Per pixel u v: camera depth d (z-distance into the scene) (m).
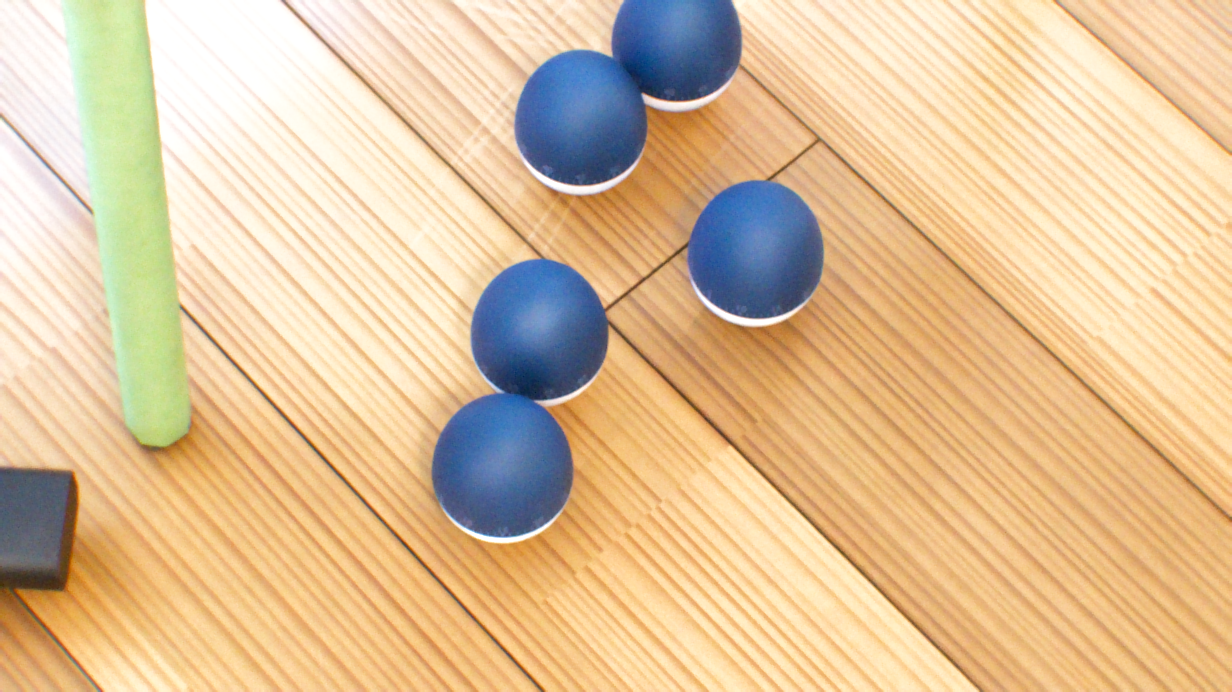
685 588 1.306
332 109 1.417
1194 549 1.321
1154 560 1.318
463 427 1.264
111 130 1.112
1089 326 1.372
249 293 1.369
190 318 1.365
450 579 1.305
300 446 1.334
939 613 1.303
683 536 1.318
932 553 1.317
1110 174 1.411
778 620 1.300
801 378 1.356
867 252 1.388
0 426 1.335
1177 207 1.403
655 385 1.352
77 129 1.408
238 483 1.324
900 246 1.389
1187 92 1.433
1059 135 1.420
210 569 1.305
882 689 1.286
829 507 1.326
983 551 1.318
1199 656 1.297
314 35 1.436
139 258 1.189
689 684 1.285
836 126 1.420
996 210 1.400
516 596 1.302
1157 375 1.361
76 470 1.325
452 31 1.439
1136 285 1.383
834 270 1.383
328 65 1.429
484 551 1.312
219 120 1.413
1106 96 1.431
